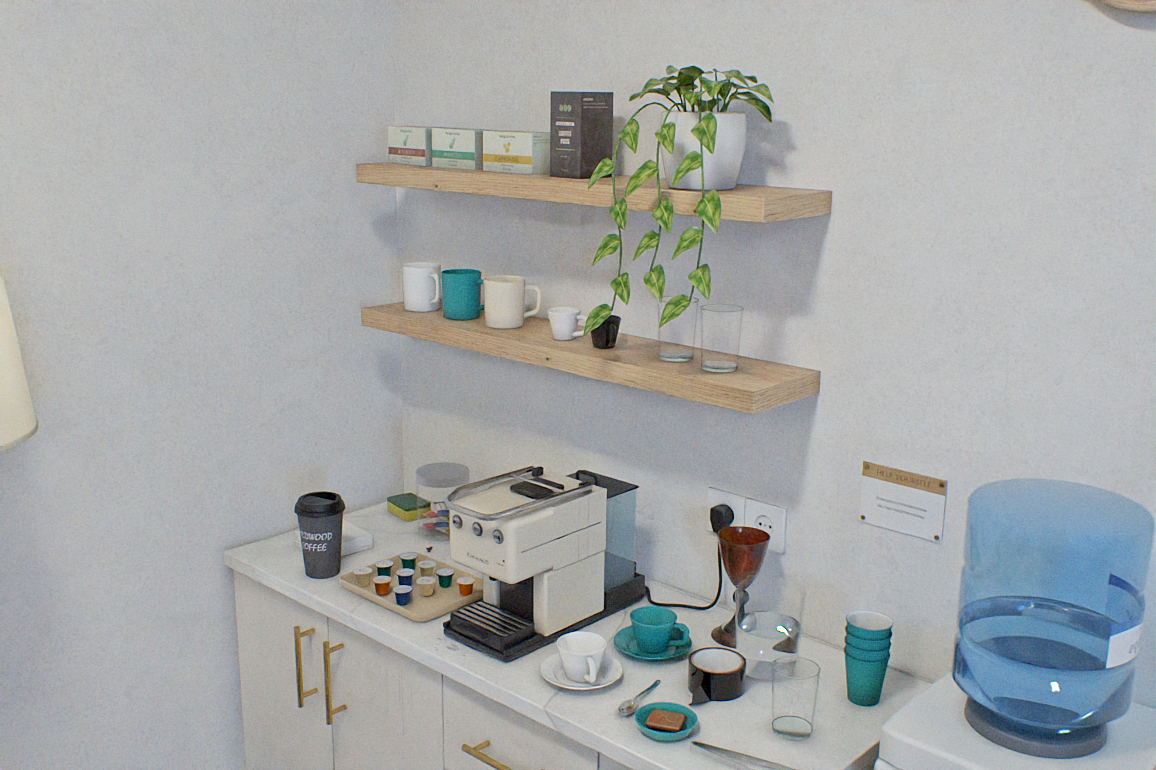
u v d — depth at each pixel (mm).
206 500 2450
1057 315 1716
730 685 1873
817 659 2020
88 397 2224
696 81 2070
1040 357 1743
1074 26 1631
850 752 1738
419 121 2579
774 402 1909
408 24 2549
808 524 2073
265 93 2386
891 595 1984
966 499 1862
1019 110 1701
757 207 1796
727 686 1872
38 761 2277
